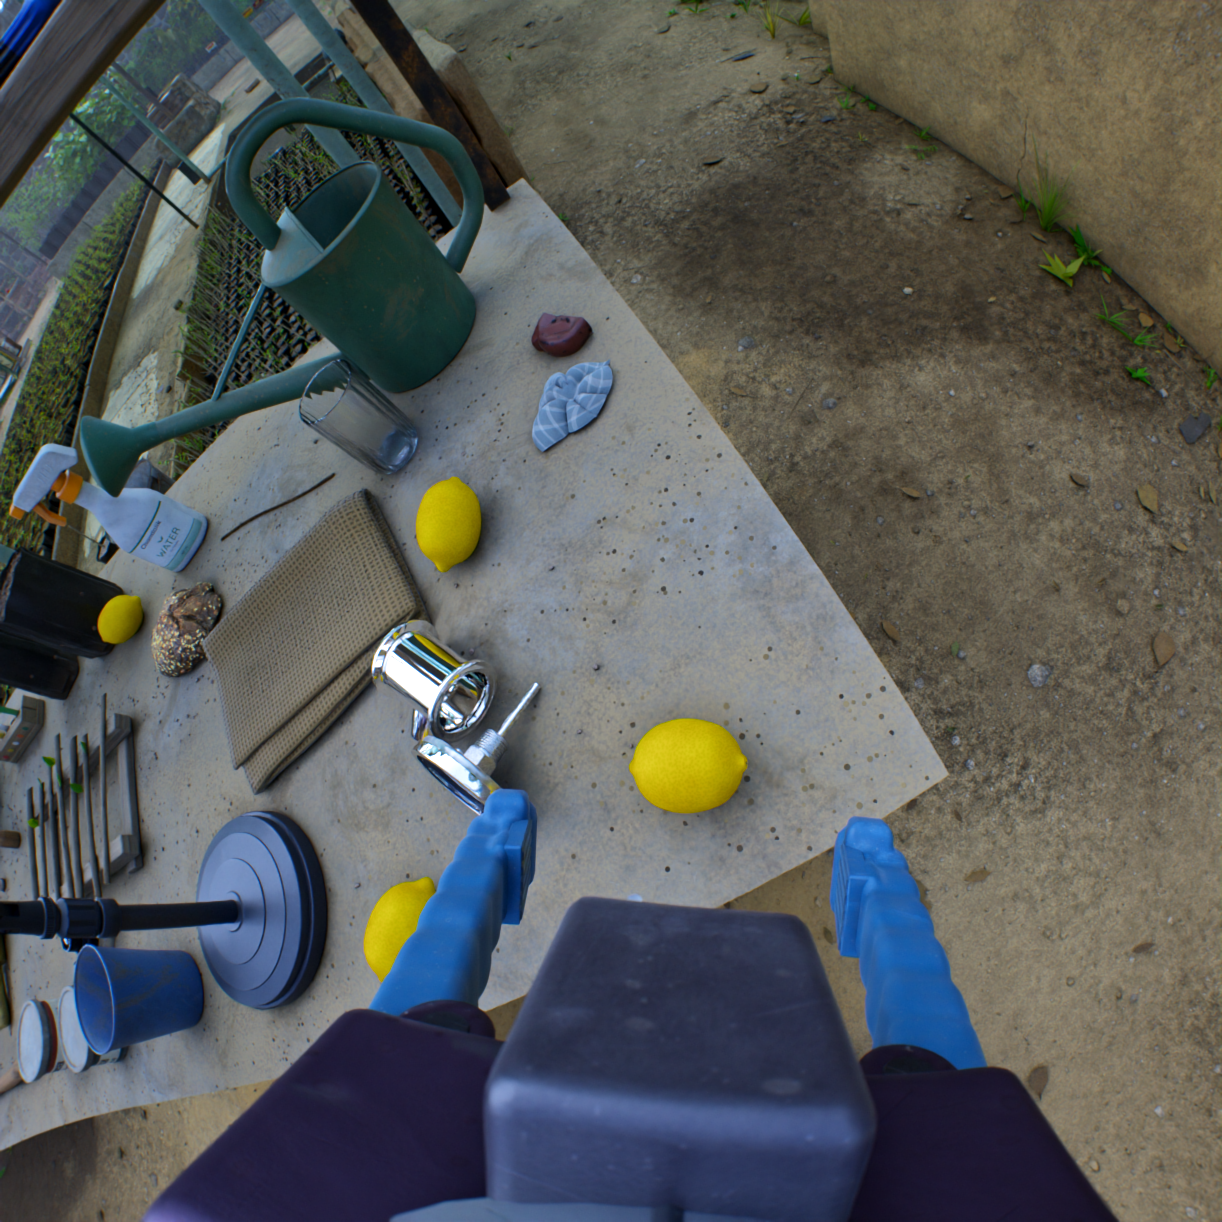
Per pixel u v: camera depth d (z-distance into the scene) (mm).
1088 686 897
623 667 391
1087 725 879
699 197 1624
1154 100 706
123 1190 1372
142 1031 379
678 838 344
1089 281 1081
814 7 1589
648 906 67
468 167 481
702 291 1497
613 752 376
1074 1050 716
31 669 647
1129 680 867
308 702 469
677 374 449
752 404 1331
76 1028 446
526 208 599
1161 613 867
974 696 977
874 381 1234
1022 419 1074
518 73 2398
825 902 974
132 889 534
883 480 1161
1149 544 907
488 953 129
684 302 1510
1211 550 843
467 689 423
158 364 2981
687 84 1850
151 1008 392
